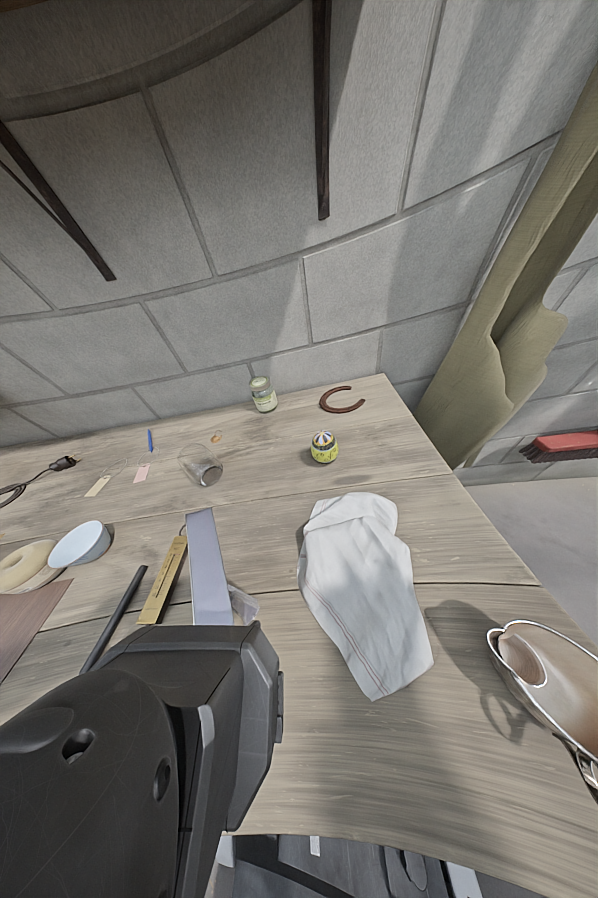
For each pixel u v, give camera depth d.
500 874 0.237
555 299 0.613
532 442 0.949
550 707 0.271
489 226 0.504
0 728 0.084
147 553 0.472
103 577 0.462
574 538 1.059
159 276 0.528
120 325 0.601
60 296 0.561
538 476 1.201
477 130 0.430
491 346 0.542
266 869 0.657
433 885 0.595
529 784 0.252
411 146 0.431
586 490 1.172
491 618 0.311
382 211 0.471
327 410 0.643
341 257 0.512
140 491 0.596
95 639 0.396
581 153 0.393
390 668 0.285
